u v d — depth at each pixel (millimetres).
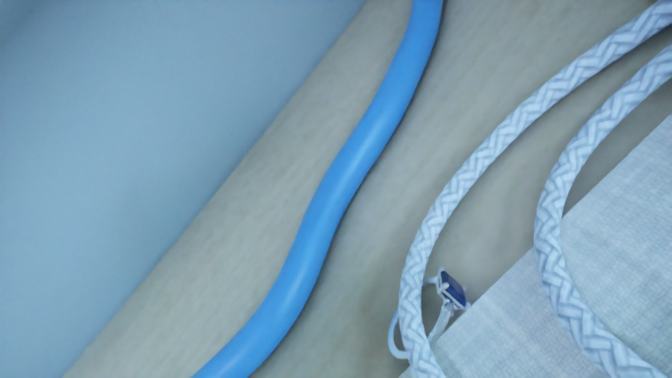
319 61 215
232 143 208
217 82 195
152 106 186
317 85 200
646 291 86
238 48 194
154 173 196
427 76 159
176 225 210
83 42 168
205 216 202
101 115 179
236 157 212
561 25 135
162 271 200
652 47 115
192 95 192
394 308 121
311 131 185
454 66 154
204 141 202
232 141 208
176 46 182
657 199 93
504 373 93
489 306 102
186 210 210
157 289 195
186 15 180
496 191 121
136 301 201
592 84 119
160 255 212
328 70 200
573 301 86
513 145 124
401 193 140
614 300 88
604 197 99
